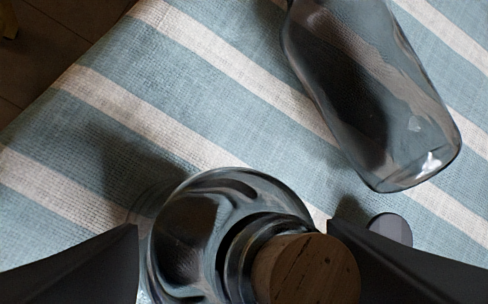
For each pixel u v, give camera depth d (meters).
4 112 0.961
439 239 0.202
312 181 0.183
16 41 0.981
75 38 1.021
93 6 1.041
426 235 0.200
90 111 0.158
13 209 0.147
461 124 0.212
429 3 0.212
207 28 0.174
